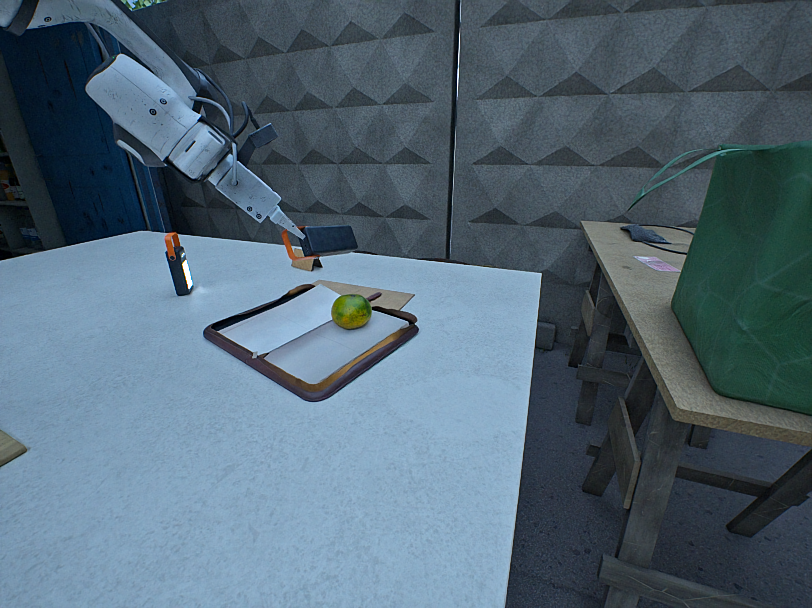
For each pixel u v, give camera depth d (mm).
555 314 1912
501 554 309
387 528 333
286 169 2178
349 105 1886
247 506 354
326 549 315
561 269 1797
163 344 664
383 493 369
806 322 381
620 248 1153
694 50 1312
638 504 688
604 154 1552
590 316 1379
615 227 1479
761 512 899
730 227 541
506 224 1831
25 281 1016
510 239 1840
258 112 2104
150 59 510
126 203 2112
